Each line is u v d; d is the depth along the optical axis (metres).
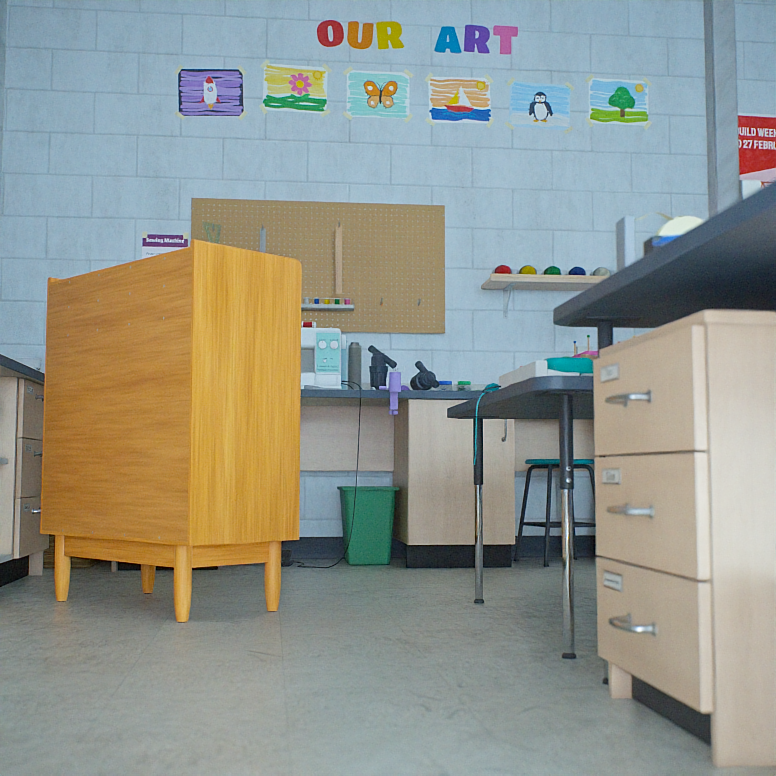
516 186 5.146
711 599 1.444
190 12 5.041
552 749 1.511
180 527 2.768
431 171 5.106
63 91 4.947
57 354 3.286
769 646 1.439
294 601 3.258
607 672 1.979
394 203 5.073
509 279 4.875
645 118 5.246
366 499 4.546
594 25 5.259
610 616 1.807
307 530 4.899
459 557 4.439
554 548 5.015
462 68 5.166
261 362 2.941
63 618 2.869
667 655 1.547
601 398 1.868
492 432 4.427
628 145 5.227
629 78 5.261
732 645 1.434
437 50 5.158
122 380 3.012
